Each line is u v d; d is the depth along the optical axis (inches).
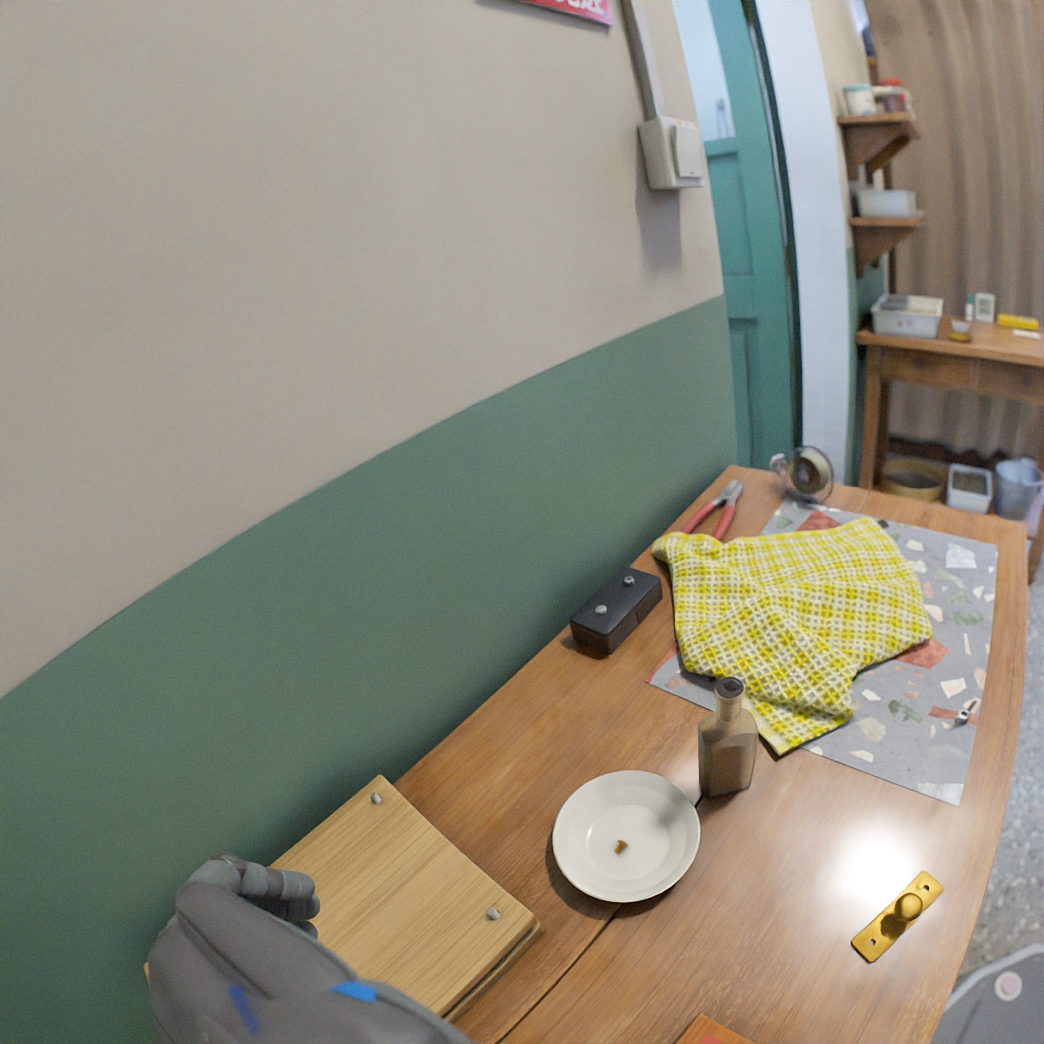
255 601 12.25
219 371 10.42
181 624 10.79
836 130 41.76
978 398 72.74
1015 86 39.88
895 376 55.83
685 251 23.72
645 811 13.66
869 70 54.65
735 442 32.37
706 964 9.63
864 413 61.16
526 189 15.71
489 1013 9.39
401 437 14.72
